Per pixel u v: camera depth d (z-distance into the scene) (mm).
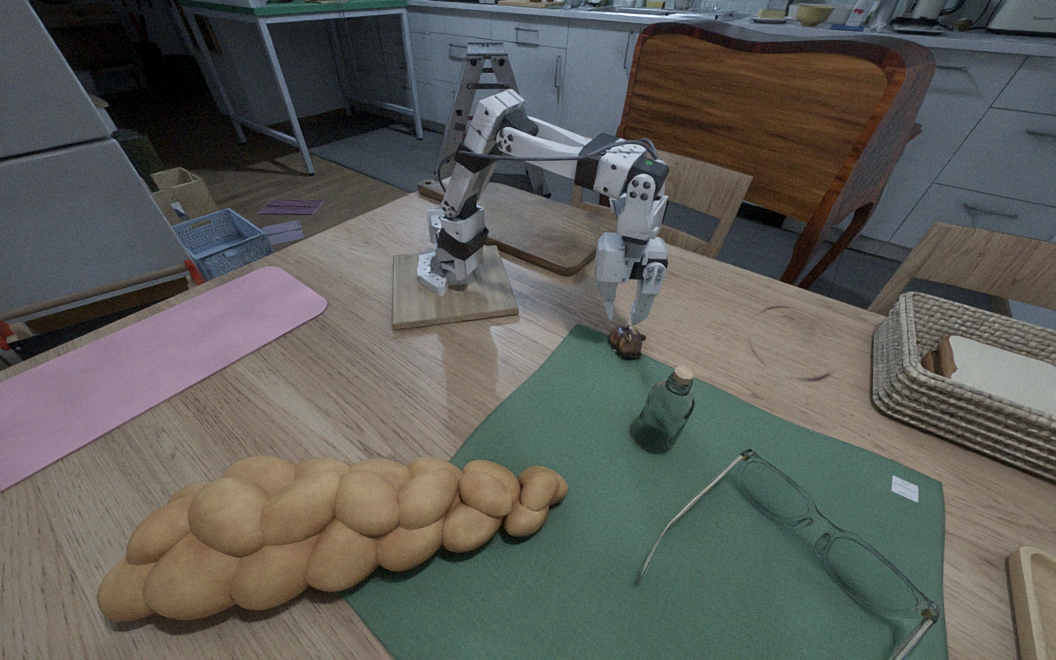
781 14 1850
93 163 1226
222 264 1758
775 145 1015
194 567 255
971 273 646
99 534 325
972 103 1564
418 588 299
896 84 802
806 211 1020
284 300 549
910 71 799
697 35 1050
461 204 447
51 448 380
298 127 2540
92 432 393
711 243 856
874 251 2053
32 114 1094
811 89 913
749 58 983
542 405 425
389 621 284
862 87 845
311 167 2714
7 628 279
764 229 2247
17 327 986
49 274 1253
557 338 502
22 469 364
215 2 2298
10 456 373
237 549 258
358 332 507
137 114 3799
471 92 2020
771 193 1068
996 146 1585
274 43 3184
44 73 1081
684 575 307
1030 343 430
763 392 442
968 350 430
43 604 290
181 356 470
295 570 267
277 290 566
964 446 394
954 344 437
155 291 1140
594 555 317
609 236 399
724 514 342
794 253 1059
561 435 398
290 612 288
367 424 406
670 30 1098
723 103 1070
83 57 3847
